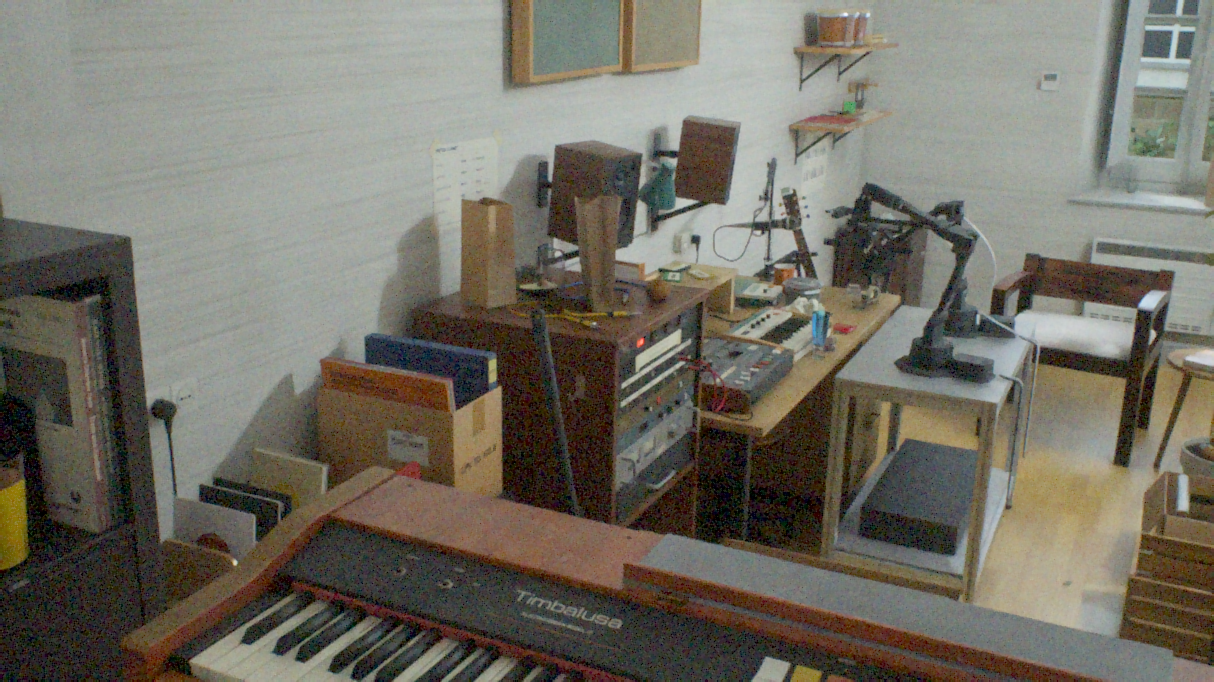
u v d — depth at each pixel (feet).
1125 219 20.081
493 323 8.901
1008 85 20.373
